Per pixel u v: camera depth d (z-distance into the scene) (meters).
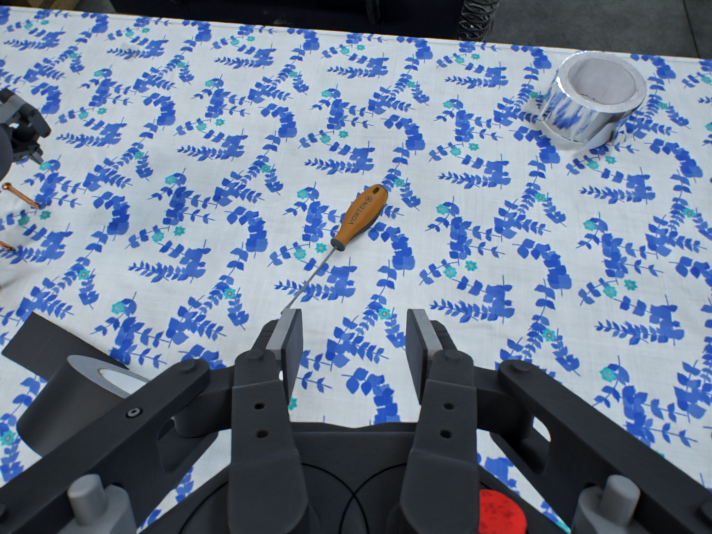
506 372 0.102
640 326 0.374
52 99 0.514
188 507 0.064
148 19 0.578
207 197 0.445
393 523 0.060
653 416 0.341
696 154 0.457
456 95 0.503
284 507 0.054
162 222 0.432
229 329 0.381
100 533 0.066
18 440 0.343
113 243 0.423
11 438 0.344
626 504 0.066
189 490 0.324
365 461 0.073
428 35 0.831
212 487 0.067
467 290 0.392
